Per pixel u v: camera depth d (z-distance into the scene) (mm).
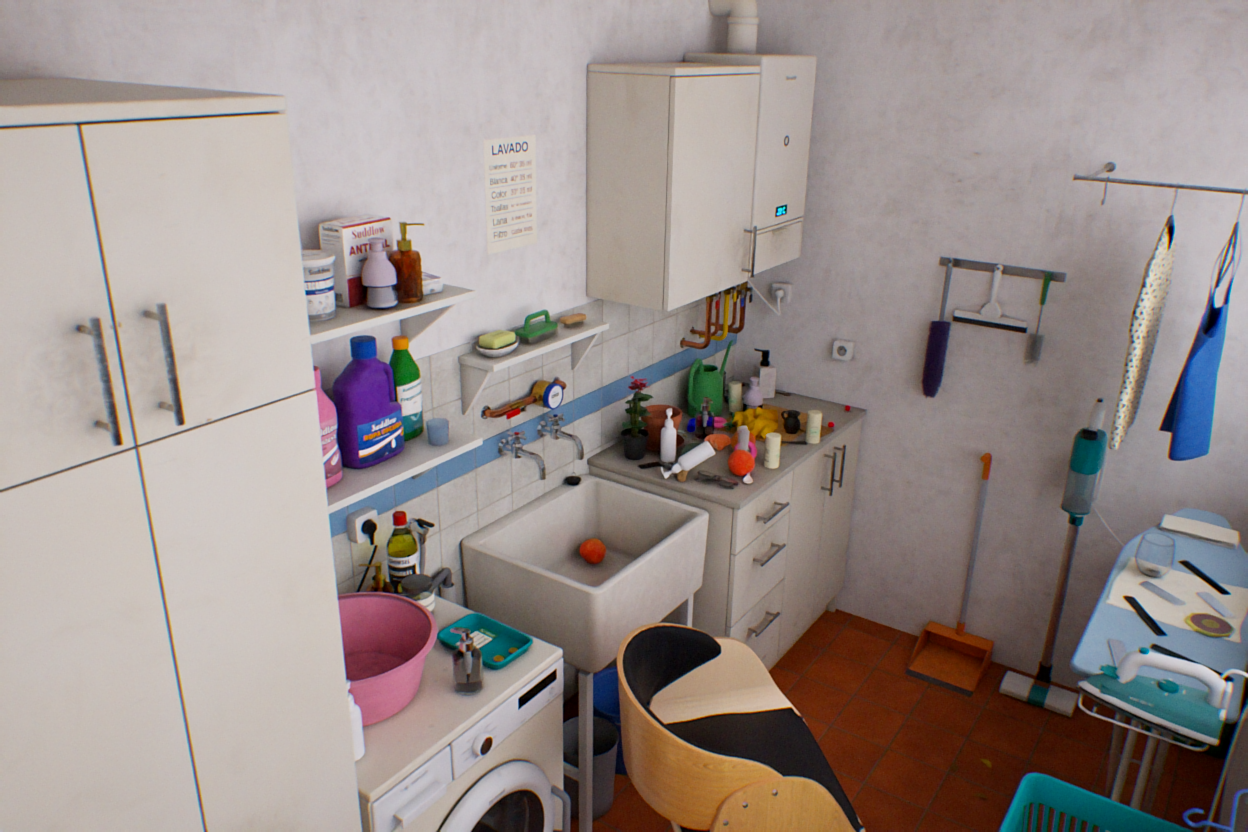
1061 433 3411
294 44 2037
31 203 1157
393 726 2075
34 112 1139
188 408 1387
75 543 1292
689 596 3073
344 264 2094
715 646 2518
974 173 3319
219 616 1509
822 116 3550
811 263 3740
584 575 3143
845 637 3938
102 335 1218
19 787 1301
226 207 1368
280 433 1529
